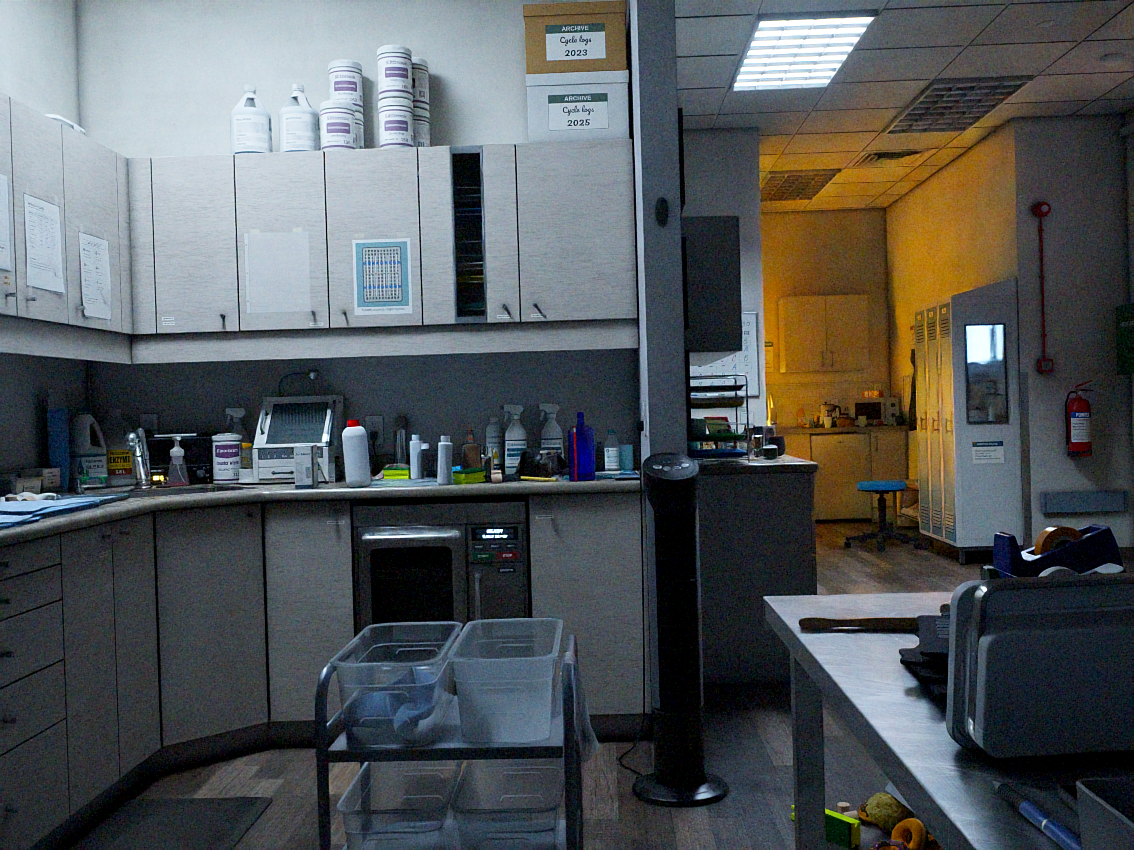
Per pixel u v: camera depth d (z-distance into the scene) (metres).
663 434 3.472
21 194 3.339
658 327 3.469
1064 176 7.476
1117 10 5.441
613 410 4.393
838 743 3.715
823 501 10.350
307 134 4.168
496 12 4.391
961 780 0.752
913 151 8.427
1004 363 7.514
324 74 4.416
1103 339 7.479
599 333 4.075
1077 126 7.470
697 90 6.611
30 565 2.783
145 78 4.439
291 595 3.812
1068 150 7.474
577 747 2.035
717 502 4.533
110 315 3.920
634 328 4.071
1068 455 7.473
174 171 4.099
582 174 4.051
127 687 3.320
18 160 3.327
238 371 4.440
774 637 4.532
